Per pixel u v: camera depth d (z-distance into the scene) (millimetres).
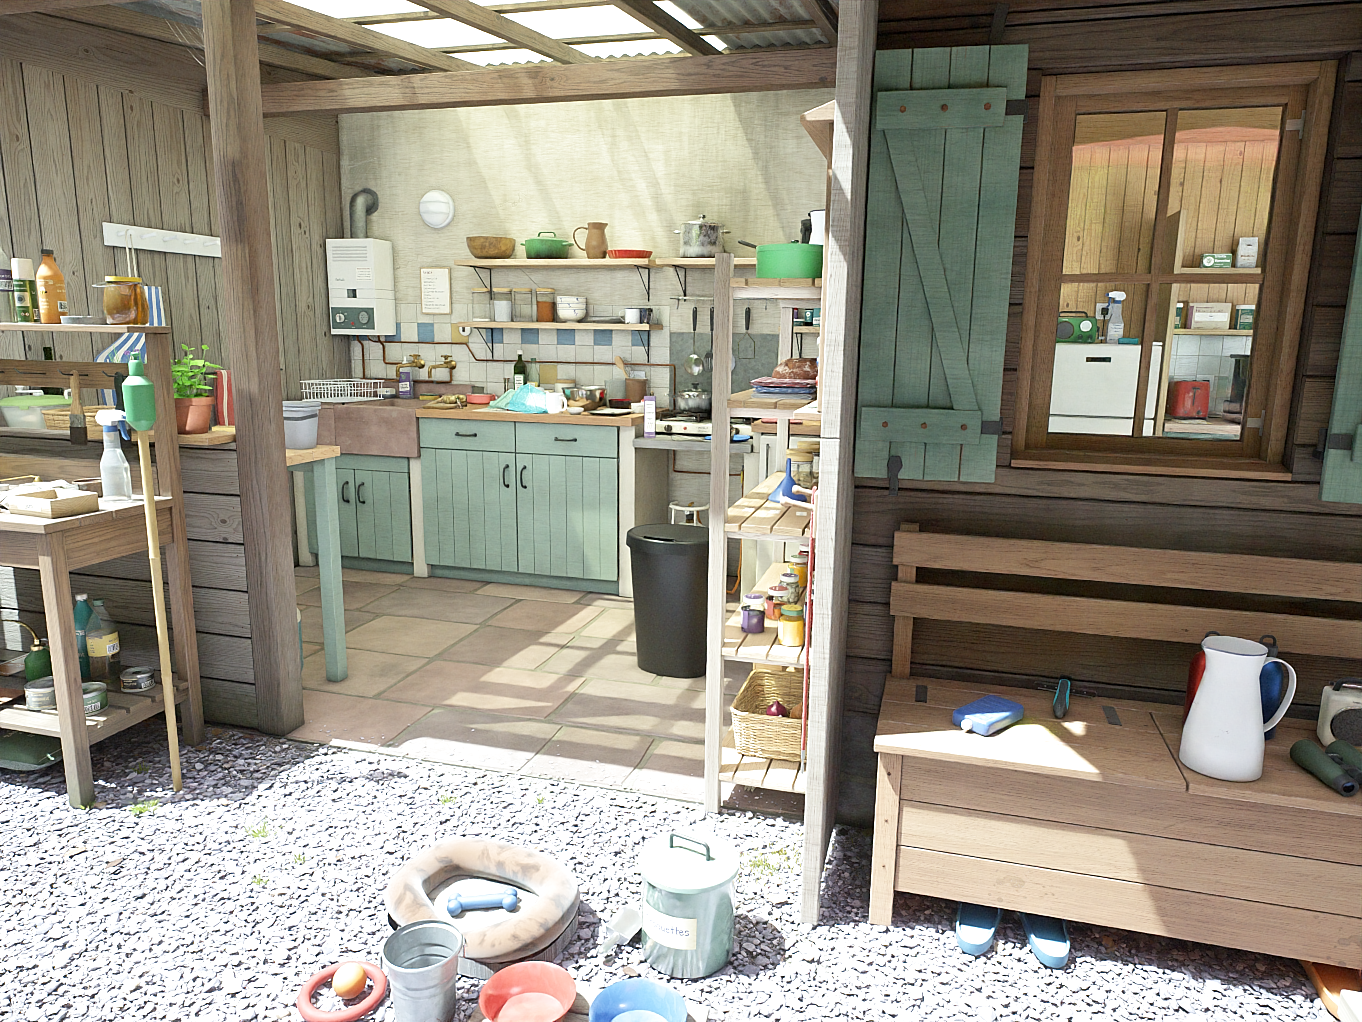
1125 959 1967
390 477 4766
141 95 3888
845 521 2142
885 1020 1774
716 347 2287
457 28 3982
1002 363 2092
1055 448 2284
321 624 4061
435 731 3007
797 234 4566
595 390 4570
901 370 2140
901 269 2099
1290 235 2055
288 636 2937
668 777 2722
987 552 2187
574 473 4478
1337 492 1957
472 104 3913
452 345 5184
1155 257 2153
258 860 2281
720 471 2342
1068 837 1910
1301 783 1803
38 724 2504
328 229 5104
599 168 4774
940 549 2216
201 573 2923
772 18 3842
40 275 2616
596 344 4953
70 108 3584
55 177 3544
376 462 4773
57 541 2368
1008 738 1983
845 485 2086
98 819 2465
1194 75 2009
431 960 1804
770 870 2256
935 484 2258
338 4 3551
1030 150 2069
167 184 4048
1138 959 1976
